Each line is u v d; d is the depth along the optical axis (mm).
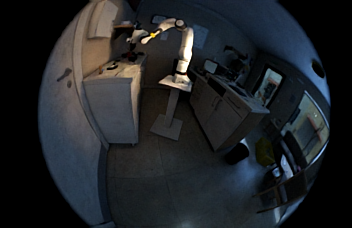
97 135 628
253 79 2759
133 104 723
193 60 2105
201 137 1480
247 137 1810
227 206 638
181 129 1502
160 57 1830
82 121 397
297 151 898
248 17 739
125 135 849
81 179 204
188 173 964
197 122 1748
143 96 1923
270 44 1171
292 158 930
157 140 1215
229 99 953
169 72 2167
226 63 2374
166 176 870
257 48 2030
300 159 696
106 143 812
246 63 2481
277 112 1932
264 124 2420
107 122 661
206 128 1430
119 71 554
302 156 663
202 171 1020
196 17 1272
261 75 2433
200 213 569
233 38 1787
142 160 930
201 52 1990
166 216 491
